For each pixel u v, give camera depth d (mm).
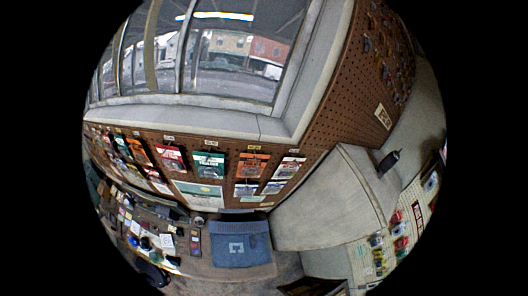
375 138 443
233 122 322
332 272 470
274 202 668
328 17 148
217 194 470
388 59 150
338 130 332
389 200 178
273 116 421
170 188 405
